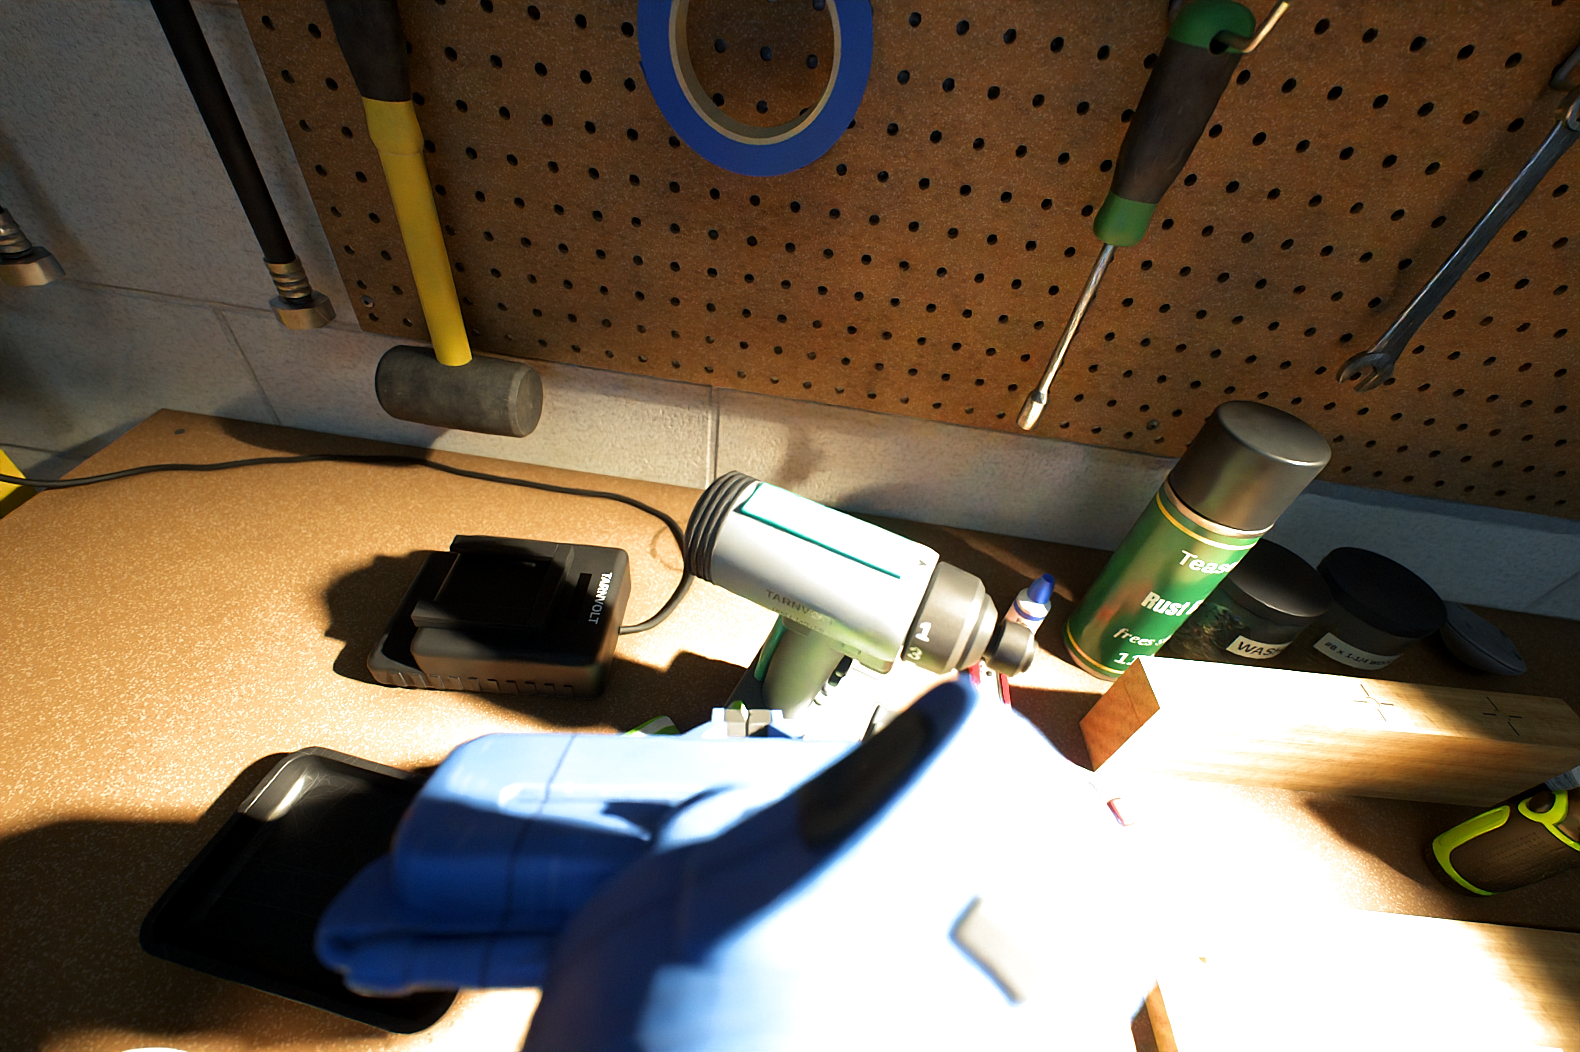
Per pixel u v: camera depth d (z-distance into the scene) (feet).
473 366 1.501
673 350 1.579
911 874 0.346
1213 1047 1.065
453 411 1.504
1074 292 1.402
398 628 1.395
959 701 0.385
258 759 1.253
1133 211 1.084
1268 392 1.529
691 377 1.628
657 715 1.426
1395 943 1.222
